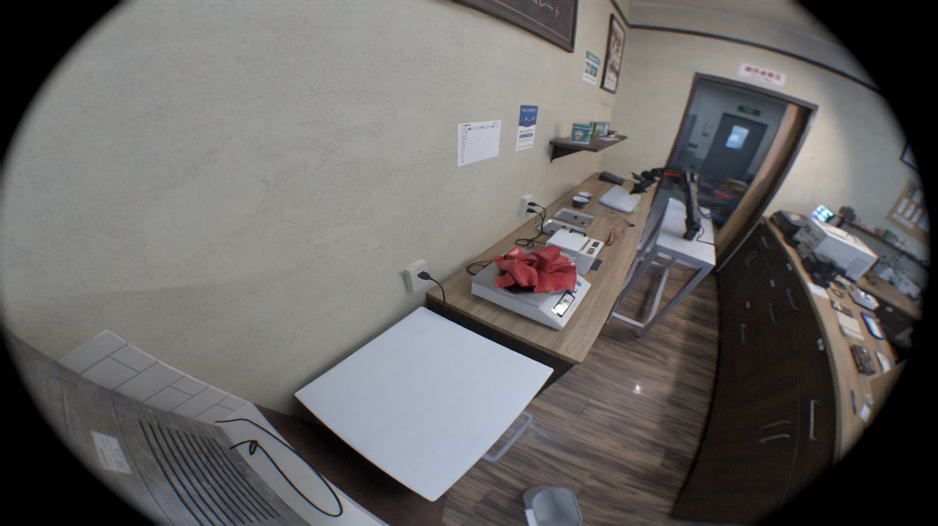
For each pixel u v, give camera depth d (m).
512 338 0.791
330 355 0.683
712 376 1.230
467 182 0.796
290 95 0.310
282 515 0.224
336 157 0.436
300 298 0.523
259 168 0.341
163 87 0.176
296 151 0.373
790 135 1.157
